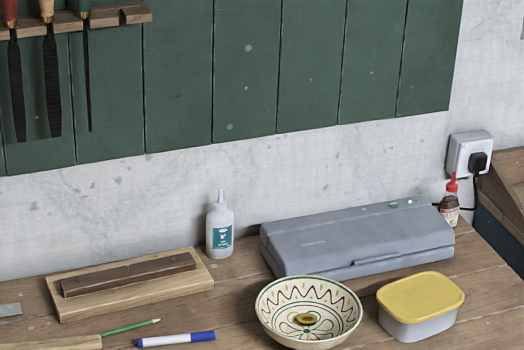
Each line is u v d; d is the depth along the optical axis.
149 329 1.693
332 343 1.606
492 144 2.015
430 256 1.877
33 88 1.576
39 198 1.738
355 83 1.812
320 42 1.735
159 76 1.653
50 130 1.580
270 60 1.717
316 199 1.976
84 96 1.620
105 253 1.860
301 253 1.792
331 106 1.820
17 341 1.647
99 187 1.771
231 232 1.861
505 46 1.947
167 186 1.831
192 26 1.625
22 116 1.547
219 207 1.827
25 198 1.725
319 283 1.741
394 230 1.869
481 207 2.131
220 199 1.825
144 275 1.766
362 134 1.936
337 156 1.939
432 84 1.880
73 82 1.598
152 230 1.869
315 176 1.944
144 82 1.649
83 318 1.710
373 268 1.836
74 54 1.571
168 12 1.594
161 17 1.594
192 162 1.823
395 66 1.825
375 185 2.021
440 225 1.892
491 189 2.060
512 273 1.879
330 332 1.690
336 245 1.819
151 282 1.773
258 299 1.678
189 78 1.677
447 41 1.837
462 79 1.953
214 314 1.737
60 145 1.653
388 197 2.053
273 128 1.799
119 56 1.604
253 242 1.935
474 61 1.935
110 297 1.729
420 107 1.900
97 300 1.720
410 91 1.870
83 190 1.764
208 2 1.611
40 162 1.656
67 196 1.761
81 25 1.483
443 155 2.048
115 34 1.580
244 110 1.754
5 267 1.786
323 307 1.732
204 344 1.666
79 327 1.688
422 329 1.679
